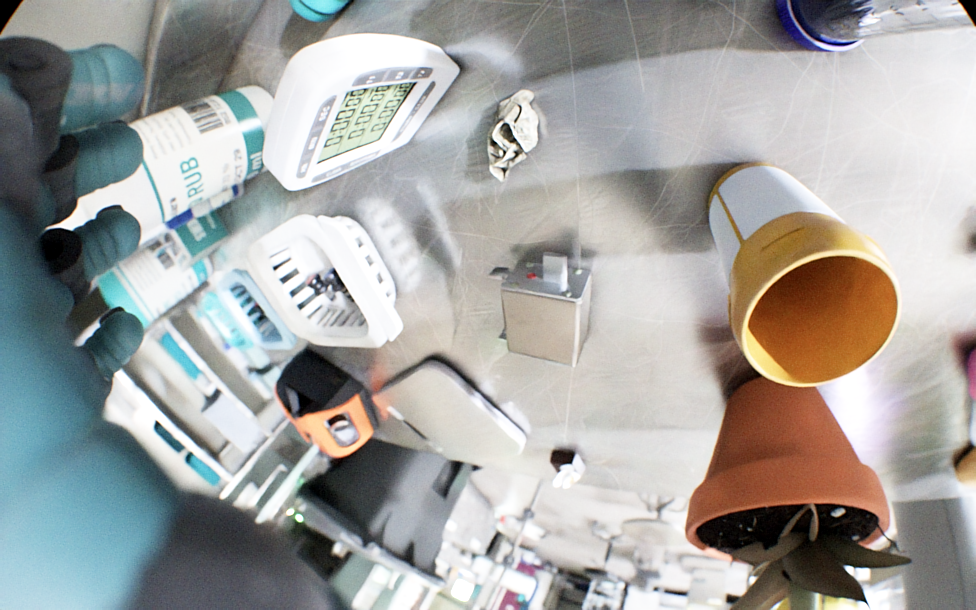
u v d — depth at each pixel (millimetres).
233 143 160
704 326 164
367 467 1785
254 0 118
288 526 3944
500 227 182
